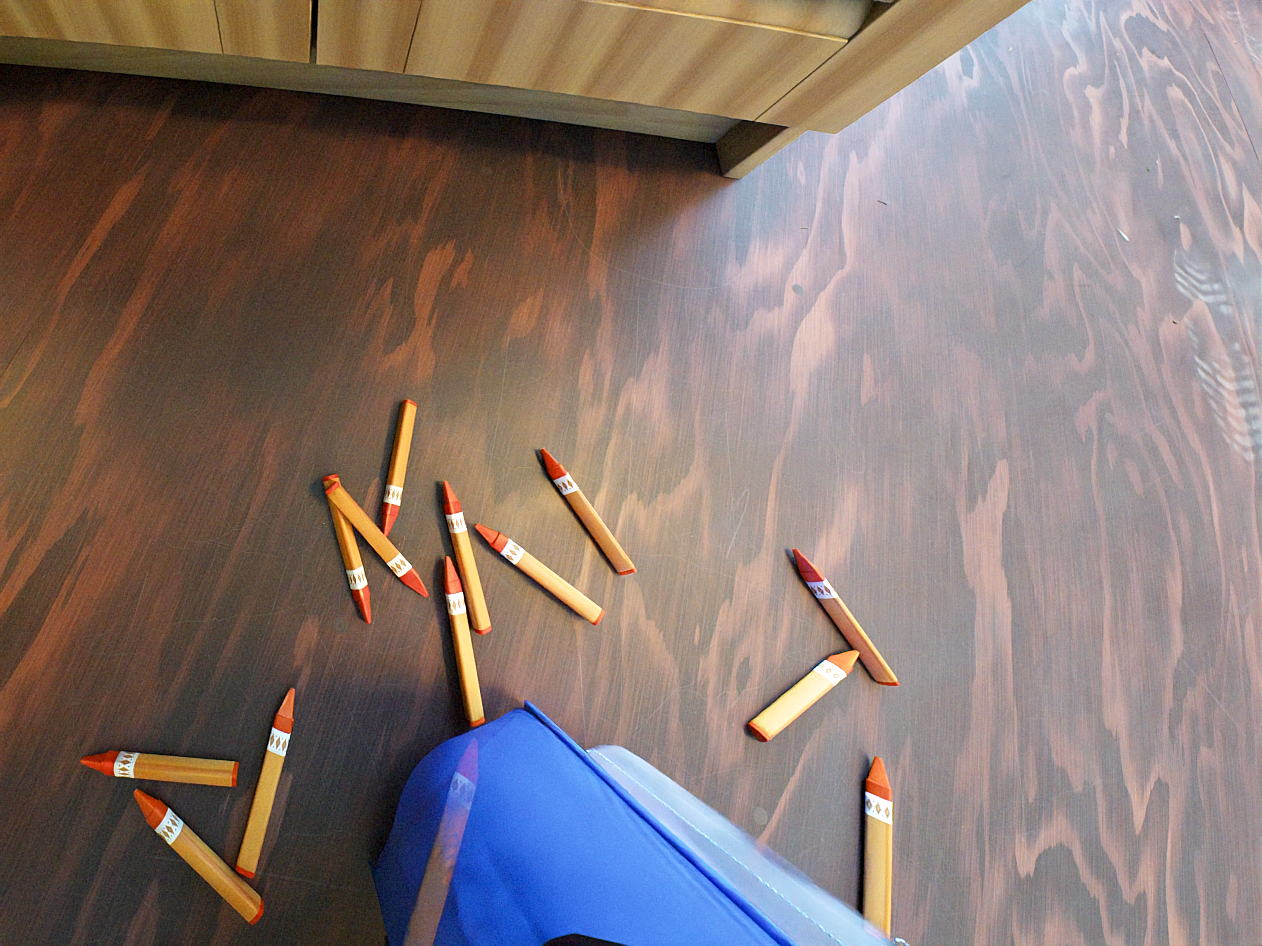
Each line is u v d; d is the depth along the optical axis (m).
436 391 0.354
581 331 0.371
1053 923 0.250
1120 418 0.352
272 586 0.312
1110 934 0.247
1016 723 0.285
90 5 0.323
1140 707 0.286
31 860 0.264
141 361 0.360
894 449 0.343
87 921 0.255
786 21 0.269
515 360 0.362
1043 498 0.332
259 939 0.254
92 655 0.298
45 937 0.252
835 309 0.380
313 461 0.337
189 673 0.295
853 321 0.376
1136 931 0.247
